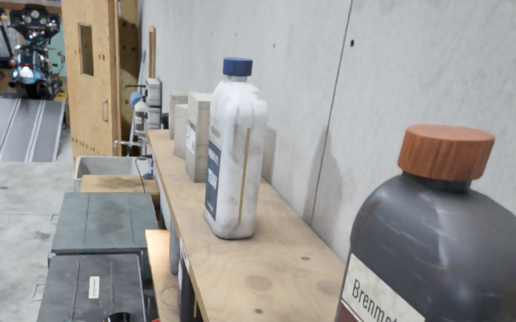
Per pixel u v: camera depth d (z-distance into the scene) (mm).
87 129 4964
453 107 436
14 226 4629
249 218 663
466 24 423
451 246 216
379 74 550
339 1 642
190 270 601
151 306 2137
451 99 438
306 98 748
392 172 526
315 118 716
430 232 226
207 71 1498
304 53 754
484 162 239
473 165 235
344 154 631
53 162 6632
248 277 577
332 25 661
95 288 1932
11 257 4055
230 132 608
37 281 3722
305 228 726
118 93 4420
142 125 3196
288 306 523
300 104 771
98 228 2474
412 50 493
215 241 666
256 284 563
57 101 8341
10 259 4022
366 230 268
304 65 755
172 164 1004
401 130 509
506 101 381
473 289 206
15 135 7166
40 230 4579
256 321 493
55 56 11072
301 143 769
